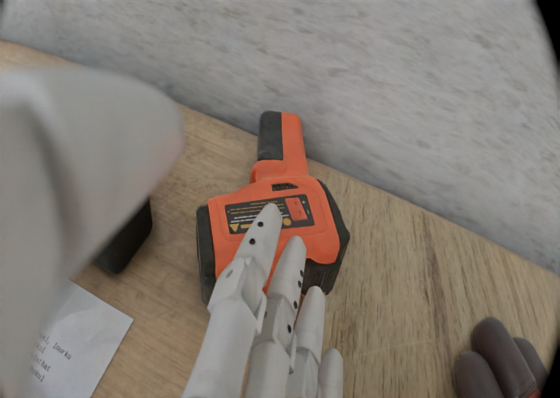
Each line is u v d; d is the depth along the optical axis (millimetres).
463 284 228
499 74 223
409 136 278
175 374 149
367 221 257
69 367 137
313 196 196
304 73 285
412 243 249
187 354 157
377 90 269
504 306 220
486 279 237
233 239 159
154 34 319
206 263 152
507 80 222
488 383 147
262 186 194
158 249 198
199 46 309
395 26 238
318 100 293
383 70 259
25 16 370
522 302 226
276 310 97
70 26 352
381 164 303
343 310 192
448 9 217
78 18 342
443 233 267
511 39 206
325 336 177
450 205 296
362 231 247
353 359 170
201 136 298
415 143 279
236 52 299
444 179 285
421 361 176
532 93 217
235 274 87
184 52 318
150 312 168
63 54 380
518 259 265
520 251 288
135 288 176
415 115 267
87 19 339
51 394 126
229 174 266
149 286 178
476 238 273
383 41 247
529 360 161
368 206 271
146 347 154
